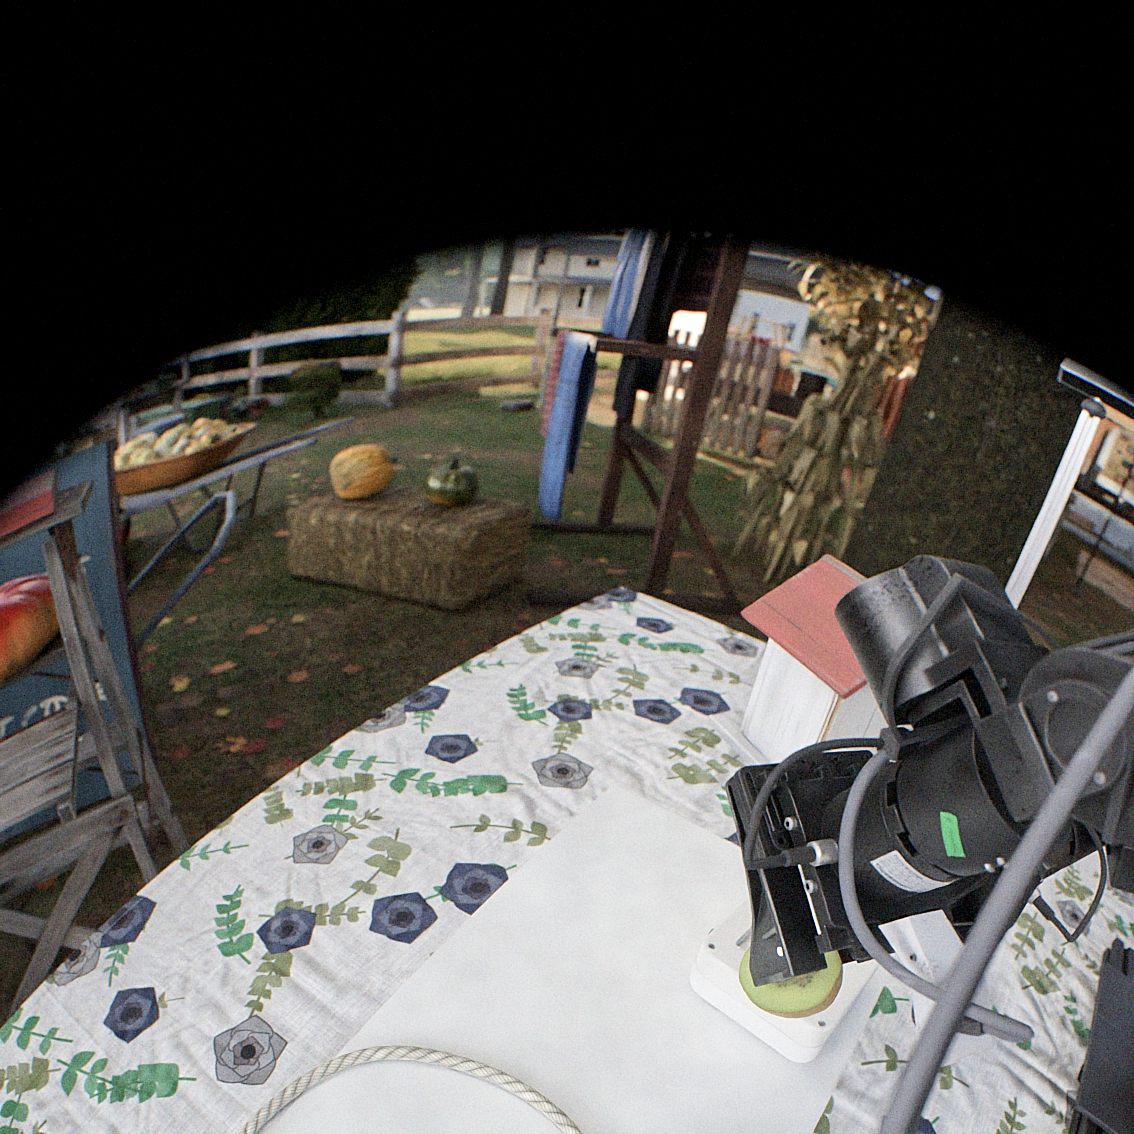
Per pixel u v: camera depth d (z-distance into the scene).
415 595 2.285
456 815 0.634
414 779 0.652
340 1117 0.480
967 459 1.502
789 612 0.600
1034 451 1.379
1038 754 0.193
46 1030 0.469
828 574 0.589
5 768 0.625
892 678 0.243
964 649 0.218
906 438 1.581
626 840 0.645
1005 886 0.159
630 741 0.724
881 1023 0.590
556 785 0.672
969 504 1.622
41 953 0.950
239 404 4.521
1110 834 0.190
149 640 2.104
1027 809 0.210
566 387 1.863
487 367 5.876
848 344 1.746
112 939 0.519
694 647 0.856
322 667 2.046
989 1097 0.572
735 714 0.762
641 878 0.625
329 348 4.865
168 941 0.526
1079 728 0.180
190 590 2.328
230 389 5.835
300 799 0.622
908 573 0.228
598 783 0.682
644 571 2.700
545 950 0.572
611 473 2.632
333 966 0.538
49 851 0.815
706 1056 0.546
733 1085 0.538
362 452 1.948
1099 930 0.714
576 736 0.716
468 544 2.074
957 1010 0.165
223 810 1.676
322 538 2.179
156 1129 0.451
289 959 0.535
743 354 3.792
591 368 1.727
